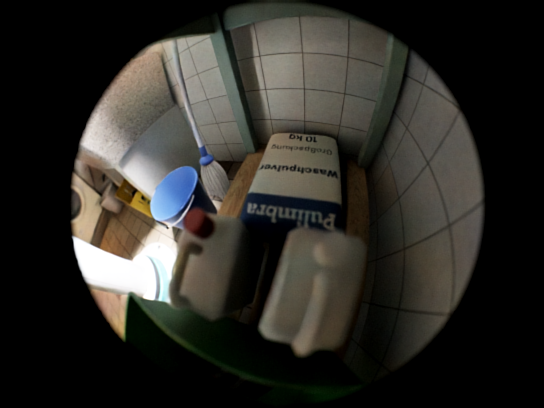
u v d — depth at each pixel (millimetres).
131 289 296
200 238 221
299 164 420
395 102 282
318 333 105
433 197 169
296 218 336
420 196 215
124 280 274
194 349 98
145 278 394
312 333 105
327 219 326
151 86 301
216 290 178
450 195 120
